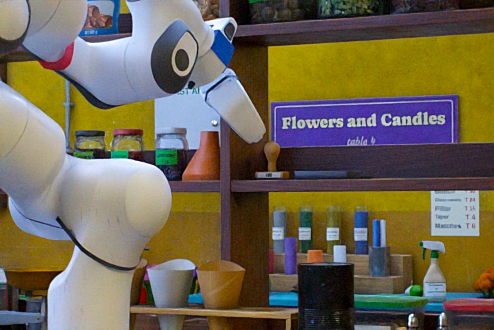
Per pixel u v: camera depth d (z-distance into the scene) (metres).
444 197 5.224
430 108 5.242
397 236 5.311
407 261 5.213
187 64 1.856
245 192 2.551
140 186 1.654
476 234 5.163
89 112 5.986
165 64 1.824
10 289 2.585
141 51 1.831
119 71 1.852
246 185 2.477
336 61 5.446
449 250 5.212
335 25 2.402
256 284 2.591
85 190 1.678
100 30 2.699
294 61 5.532
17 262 6.148
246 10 2.567
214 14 2.588
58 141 1.627
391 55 5.338
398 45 5.326
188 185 2.532
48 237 1.762
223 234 2.493
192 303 5.079
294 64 5.531
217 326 2.361
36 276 2.431
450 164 2.470
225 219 2.492
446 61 5.234
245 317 2.542
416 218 5.276
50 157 1.613
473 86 5.182
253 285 2.578
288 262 5.290
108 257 1.680
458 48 5.213
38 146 1.596
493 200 5.136
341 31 2.417
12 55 2.797
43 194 1.688
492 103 5.146
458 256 5.195
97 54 1.881
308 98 5.499
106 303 1.695
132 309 2.410
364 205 5.377
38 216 1.708
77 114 6.015
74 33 1.685
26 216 1.706
